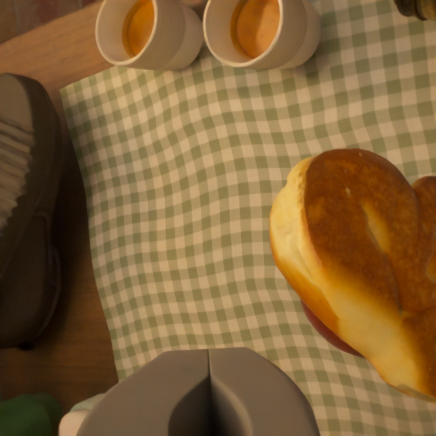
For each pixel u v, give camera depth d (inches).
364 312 13.75
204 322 23.84
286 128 20.89
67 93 26.02
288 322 21.88
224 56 18.91
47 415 28.12
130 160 24.71
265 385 7.97
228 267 22.92
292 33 18.11
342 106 19.72
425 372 13.68
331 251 13.82
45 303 26.61
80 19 25.23
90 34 25.05
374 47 18.96
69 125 26.21
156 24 19.95
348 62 19.47
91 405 26.15
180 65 21.99
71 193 26.77
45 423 27.92
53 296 27.19
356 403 20.89
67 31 25.70
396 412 20.15
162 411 7.49
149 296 25.13
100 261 26.27
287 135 20.91
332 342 17.38
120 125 24.75
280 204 15.01
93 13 24.82
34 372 29.77
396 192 15.48
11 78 23.58
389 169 15.78
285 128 20.92
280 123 21.00
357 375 20.74
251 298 22.53
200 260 23.55
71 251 27.24
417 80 18.40
